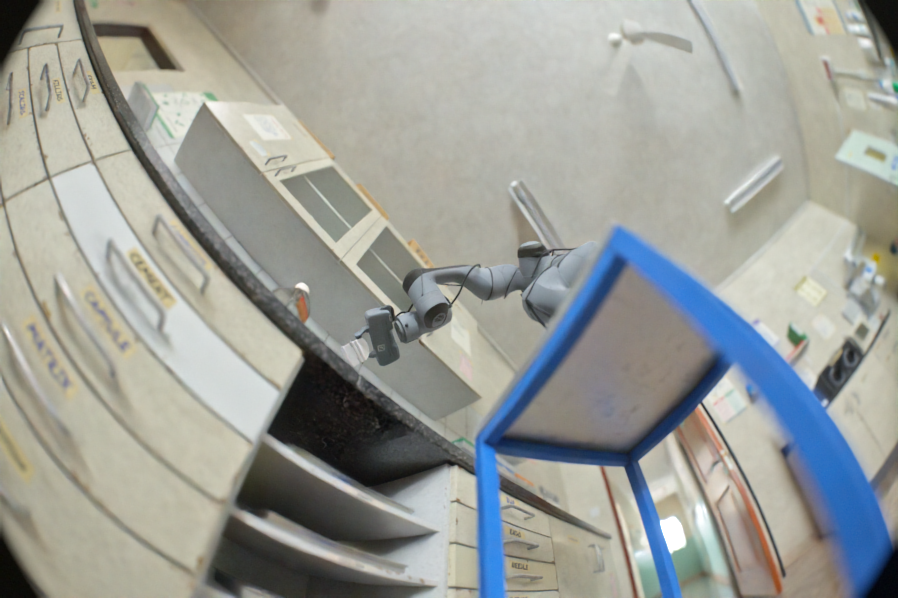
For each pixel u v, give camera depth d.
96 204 0.178
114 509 0.091
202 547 0.149
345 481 0.408
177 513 0.151
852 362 0.664
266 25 1.437
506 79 1.797
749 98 1.466
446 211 2.344
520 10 1.482
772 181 1.855
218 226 0.923
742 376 0.104
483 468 0.378
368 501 0.393
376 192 2.267
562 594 0.540
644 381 0.387
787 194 1.876
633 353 0.358
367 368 1.294
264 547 0.331
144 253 0.247
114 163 0.211
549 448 0.450
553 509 0.791
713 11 1.066
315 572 0.430
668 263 0.188
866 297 0.732
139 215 0.250
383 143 2.067
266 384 0.346
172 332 0.253
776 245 2.133
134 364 0.189
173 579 0.097
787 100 1.277
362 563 0.305
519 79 1.790
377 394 0.502
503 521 0.595
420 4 1.478
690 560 4.041
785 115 1.391
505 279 0.981
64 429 0.072
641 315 0.327
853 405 0.509
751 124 1.608
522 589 0.459
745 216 2.130
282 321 0.411
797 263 1.771
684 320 0.330
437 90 1.858
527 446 0.440
